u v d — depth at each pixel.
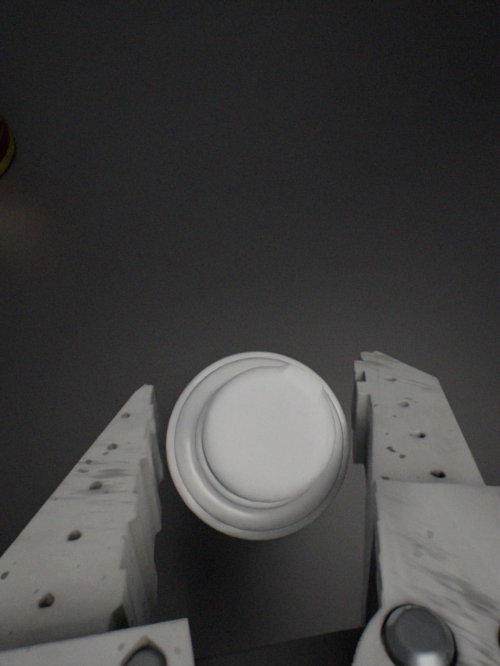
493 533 0.051
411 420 0.086
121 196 0.212
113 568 0.062
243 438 0.072
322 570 0.175
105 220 0.208
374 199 0.217
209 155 0.219
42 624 0.055
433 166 0.223
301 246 0.209
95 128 0.221
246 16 0.242
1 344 0.192
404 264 0.209
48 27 0.235
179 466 0.090
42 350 0.192
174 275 0.203
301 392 0.071
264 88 0.231
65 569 0.062
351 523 0.180
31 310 0.196
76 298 0.198
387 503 0.056
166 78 0.230
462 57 0.241
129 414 0.096
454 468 0.074
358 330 0.200
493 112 0.233
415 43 0.242
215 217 0.211
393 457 0.077
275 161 0.220
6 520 0.175
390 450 0.078
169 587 0.171
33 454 0.181
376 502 0.056
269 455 0.071
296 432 0.071
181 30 0.238
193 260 0.205
